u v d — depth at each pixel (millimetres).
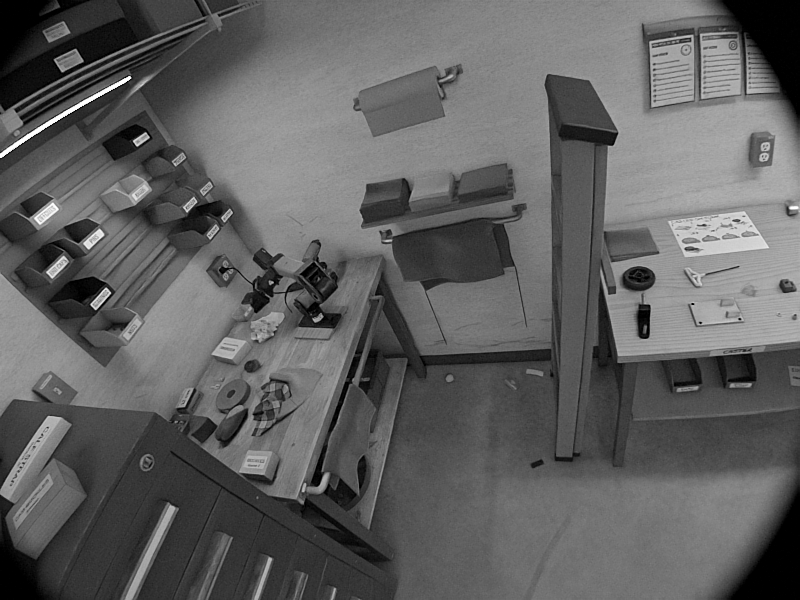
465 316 2047
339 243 1877
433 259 1705
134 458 663
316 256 1686
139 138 1340
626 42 1051
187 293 1667
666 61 1035
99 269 1315
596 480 1627
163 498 705
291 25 1230
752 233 1188
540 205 1509
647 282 1191
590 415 1844
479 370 2269
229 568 820
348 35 1221
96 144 1324
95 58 700
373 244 1835
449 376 2279
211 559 755
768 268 1075
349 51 1258
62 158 1210
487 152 1408
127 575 597
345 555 1249
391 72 1281
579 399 1448
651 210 1409
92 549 564
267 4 1193
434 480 1903
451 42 1174
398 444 2117
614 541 1435
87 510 590
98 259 1306
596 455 1702
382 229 1761
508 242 1617
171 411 1532
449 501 1804
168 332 1561
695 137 1184
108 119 1373
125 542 621
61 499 579
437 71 1191
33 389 1069
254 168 1675
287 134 1528
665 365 1409
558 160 1199
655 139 1227
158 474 704
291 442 1243
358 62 1278
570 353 1268
